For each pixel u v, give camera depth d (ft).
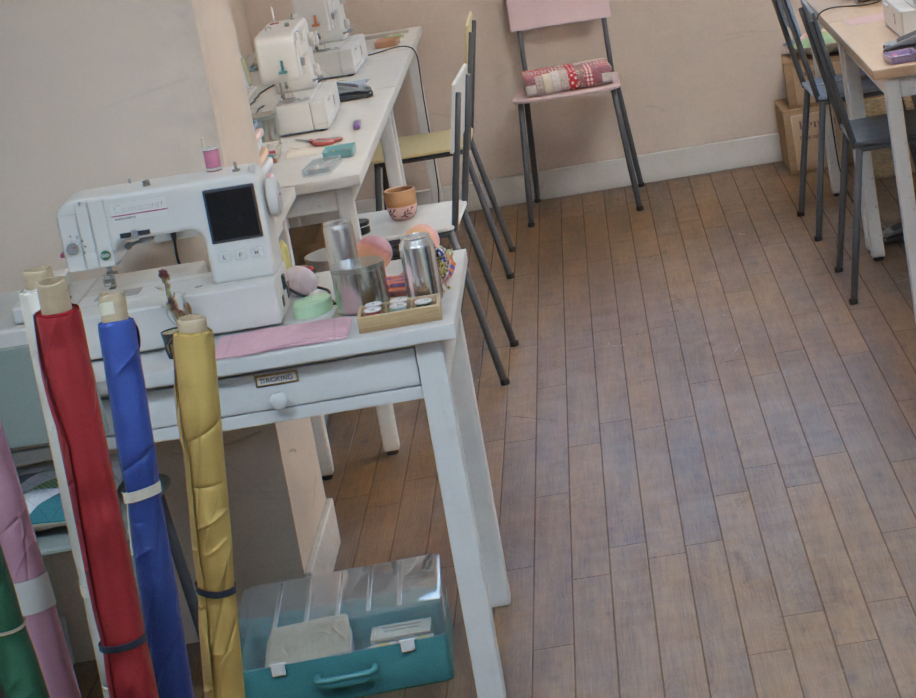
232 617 10.005
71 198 14.342
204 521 9.873
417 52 28.902
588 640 15.056
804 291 22.799
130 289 14.642
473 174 25.180
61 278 9.202
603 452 18.828
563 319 23.234
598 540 16.840
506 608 15.833
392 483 18.928
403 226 21.369
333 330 13.917
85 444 9.276
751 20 28.935
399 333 13.677
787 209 26.500
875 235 23.440
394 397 13.877
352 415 21.071
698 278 23.997
